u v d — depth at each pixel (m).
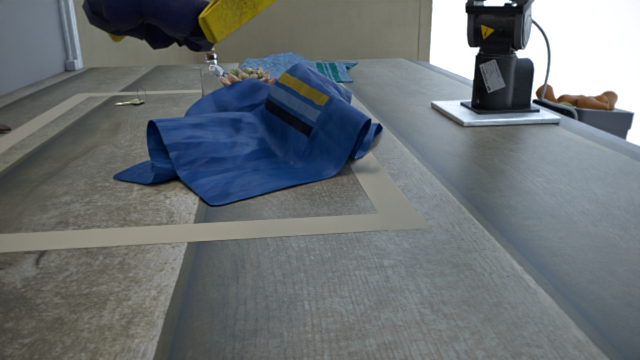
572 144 0.662
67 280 0.358
